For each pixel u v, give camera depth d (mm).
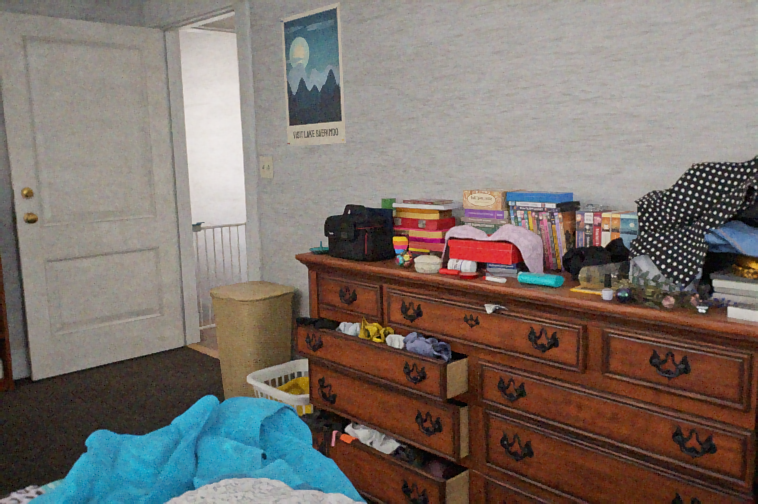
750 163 1776
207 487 954
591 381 1857
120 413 3458
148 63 4243
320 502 887
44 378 4034
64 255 4012
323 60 3198
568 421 1883
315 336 2538
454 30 2623
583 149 2289
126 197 4227
